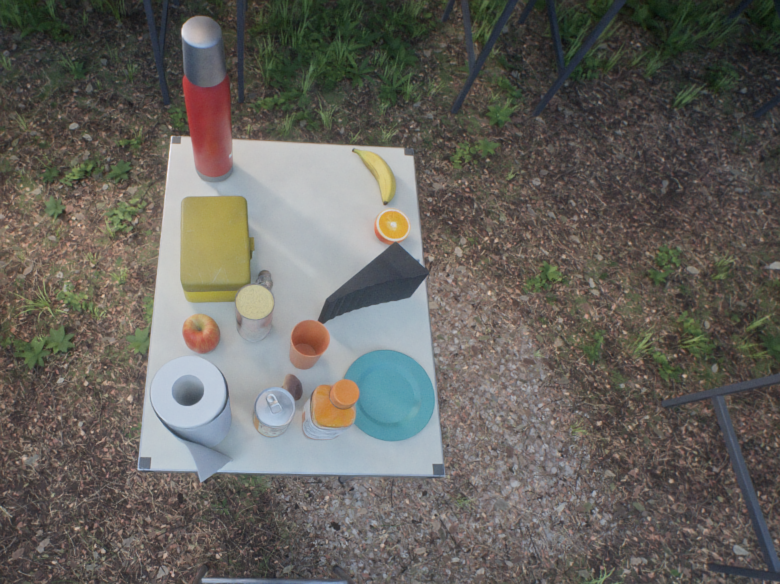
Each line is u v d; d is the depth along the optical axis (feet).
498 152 6.323
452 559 4.691
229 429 2.653
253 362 2.798
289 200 3.168
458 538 4.757
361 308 2.946
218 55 2.353
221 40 2.323
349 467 2.636
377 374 2.799
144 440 2.622
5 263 5.428
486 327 5.505
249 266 2.705
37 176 5.756
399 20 6.940
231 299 2.863
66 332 5.214
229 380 2.756
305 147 3.313
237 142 3.295
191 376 2.027
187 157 3.233
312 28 6.679
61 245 5.544
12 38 6.469
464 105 6.545
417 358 2.862
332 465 2.635
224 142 2.865
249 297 2.540
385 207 3.191
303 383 2.774
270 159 3.265
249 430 2.671
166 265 2.967
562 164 6.304
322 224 3.122
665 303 5.724
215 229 2.763
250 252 2.914
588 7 6.954
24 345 5.082
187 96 2.565
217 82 2.469
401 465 2.655
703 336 5.586
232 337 2.840
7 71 6.297
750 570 4.443
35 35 6.503
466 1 6.307
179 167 3.204
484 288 5.672
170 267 2.964
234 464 2.608
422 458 2.674
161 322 2.846
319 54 6.586
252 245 2.823
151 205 5.784
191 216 2.782
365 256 3.064
